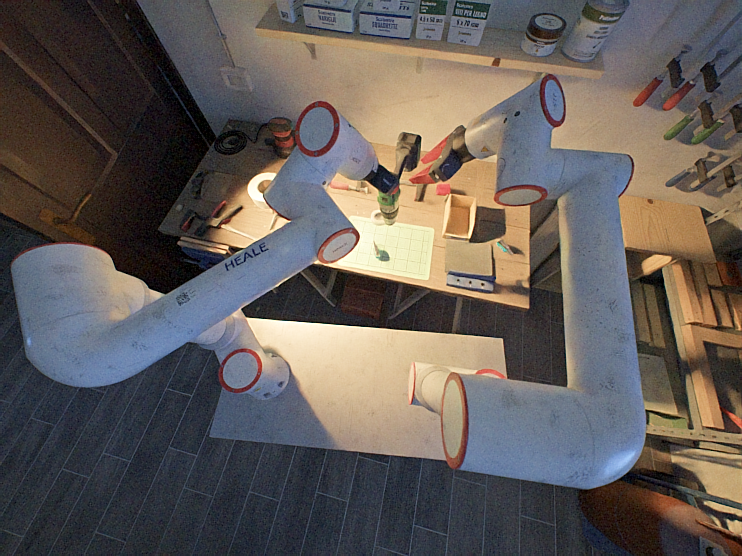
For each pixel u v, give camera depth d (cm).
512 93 103.4
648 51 84.4
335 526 138.4
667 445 150.7
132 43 113.4
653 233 120.8
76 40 93.1
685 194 123.4
